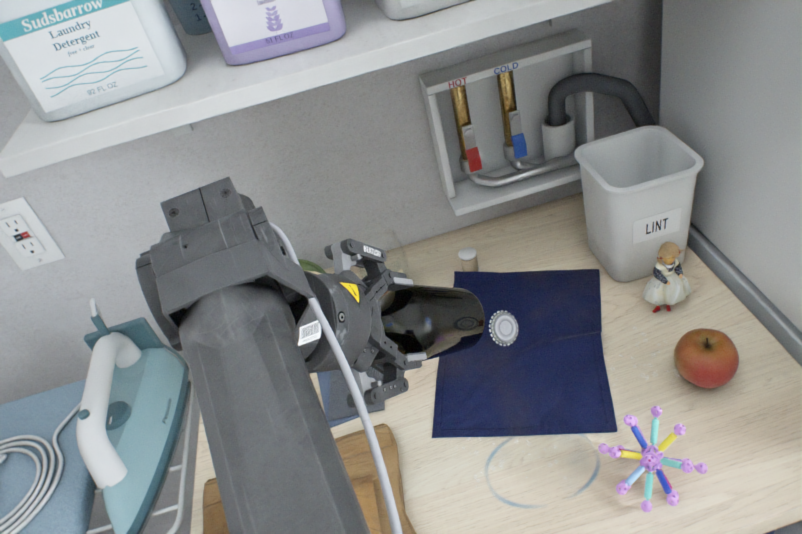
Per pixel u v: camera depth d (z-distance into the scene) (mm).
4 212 882
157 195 922
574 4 582
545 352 812
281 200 969
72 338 1040
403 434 768
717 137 796
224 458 252
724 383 699
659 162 886
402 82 897
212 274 306
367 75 880
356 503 243
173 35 614
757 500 618
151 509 776
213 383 276
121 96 596
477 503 680
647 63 961
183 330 300
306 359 452
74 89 581
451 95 878
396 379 528
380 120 924
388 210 1020
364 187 985
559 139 943
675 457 673
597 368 781
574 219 1021
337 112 903
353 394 301
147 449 797
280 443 253
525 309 885
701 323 804
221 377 278
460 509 679
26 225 898
